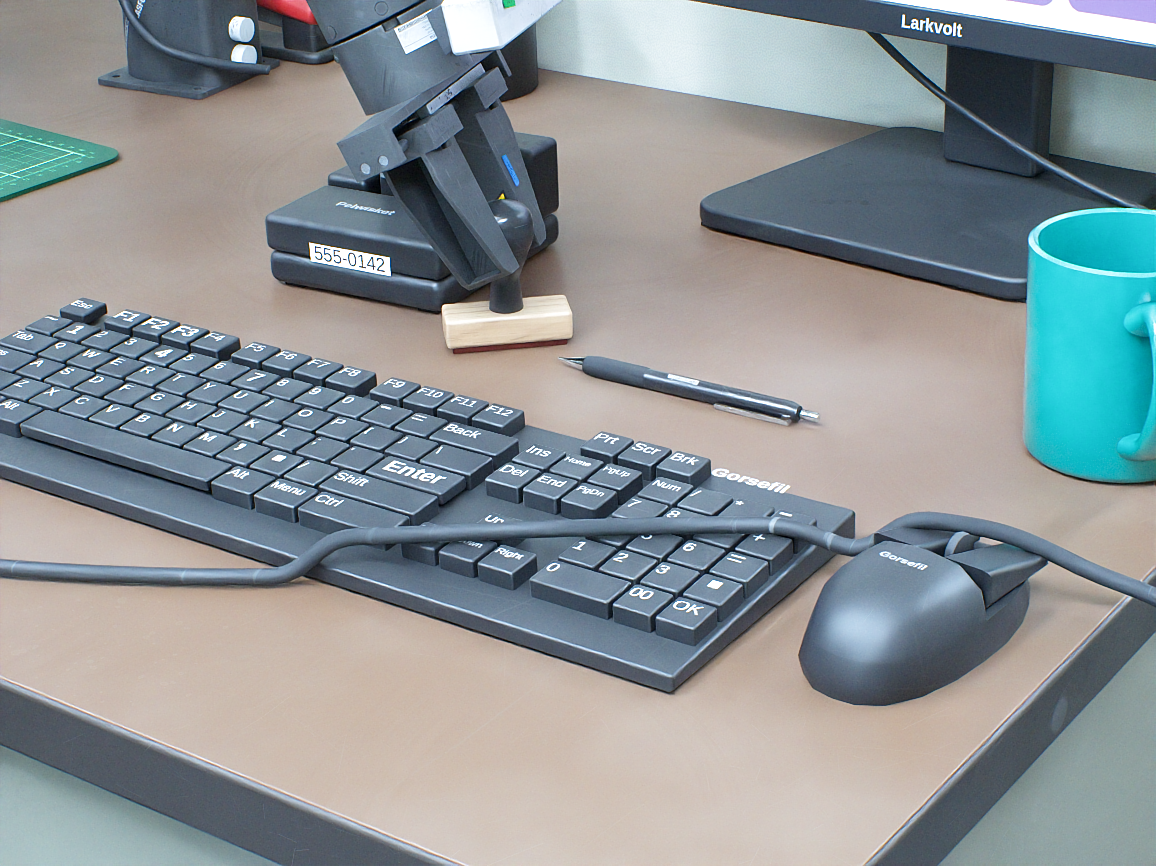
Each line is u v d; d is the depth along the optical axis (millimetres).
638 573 885
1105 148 1363
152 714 840
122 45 1665
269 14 1617
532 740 817
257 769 805
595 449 977
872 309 1169
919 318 1157
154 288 1226
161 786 829
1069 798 935
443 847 760
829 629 834
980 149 1313
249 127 1478
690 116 1471
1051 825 924
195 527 956
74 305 1144
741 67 1491
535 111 1490
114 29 1706
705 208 1276
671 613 858
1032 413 996
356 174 1048
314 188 1366
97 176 1398
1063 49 1184
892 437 1033
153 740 825
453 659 869
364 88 1084
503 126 1142
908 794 779
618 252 1254
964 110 1287
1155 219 1004
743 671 855
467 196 1085
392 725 828
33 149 1441
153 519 970
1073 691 865
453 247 1104
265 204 1343
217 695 851
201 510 967
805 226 1241
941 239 1217
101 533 971
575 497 941
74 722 846
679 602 865
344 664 868
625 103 1500
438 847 760
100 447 1006
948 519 886
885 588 836
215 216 1326
